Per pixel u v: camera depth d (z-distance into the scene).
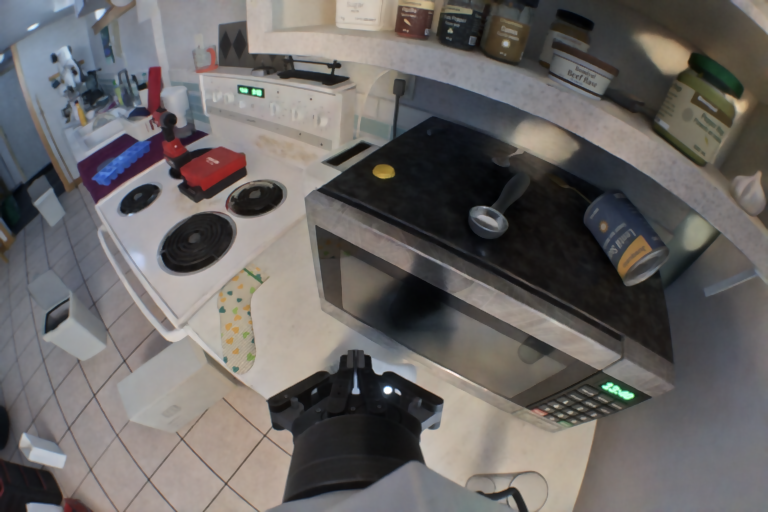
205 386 0.987
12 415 0.538
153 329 1.284
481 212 0.322
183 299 0.514
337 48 0.278
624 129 0.187
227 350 0.458
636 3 0.203
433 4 0.244
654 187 0.419
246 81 0.717
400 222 0.316
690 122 0.167
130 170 0.797
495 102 0.510
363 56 0.272
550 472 0.373
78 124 1.227
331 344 0.504
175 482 0.813
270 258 0.615
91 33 1.151
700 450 0.199
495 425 0.433
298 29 0.315
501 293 0.264
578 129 0.215
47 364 0.893
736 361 0.212
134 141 0.959
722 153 0.276
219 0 0.585
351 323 0.497
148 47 0.844
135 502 0.665
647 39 0.257
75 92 0.979
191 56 0.830
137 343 1.204
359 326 0.487
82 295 1.281
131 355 1.149
